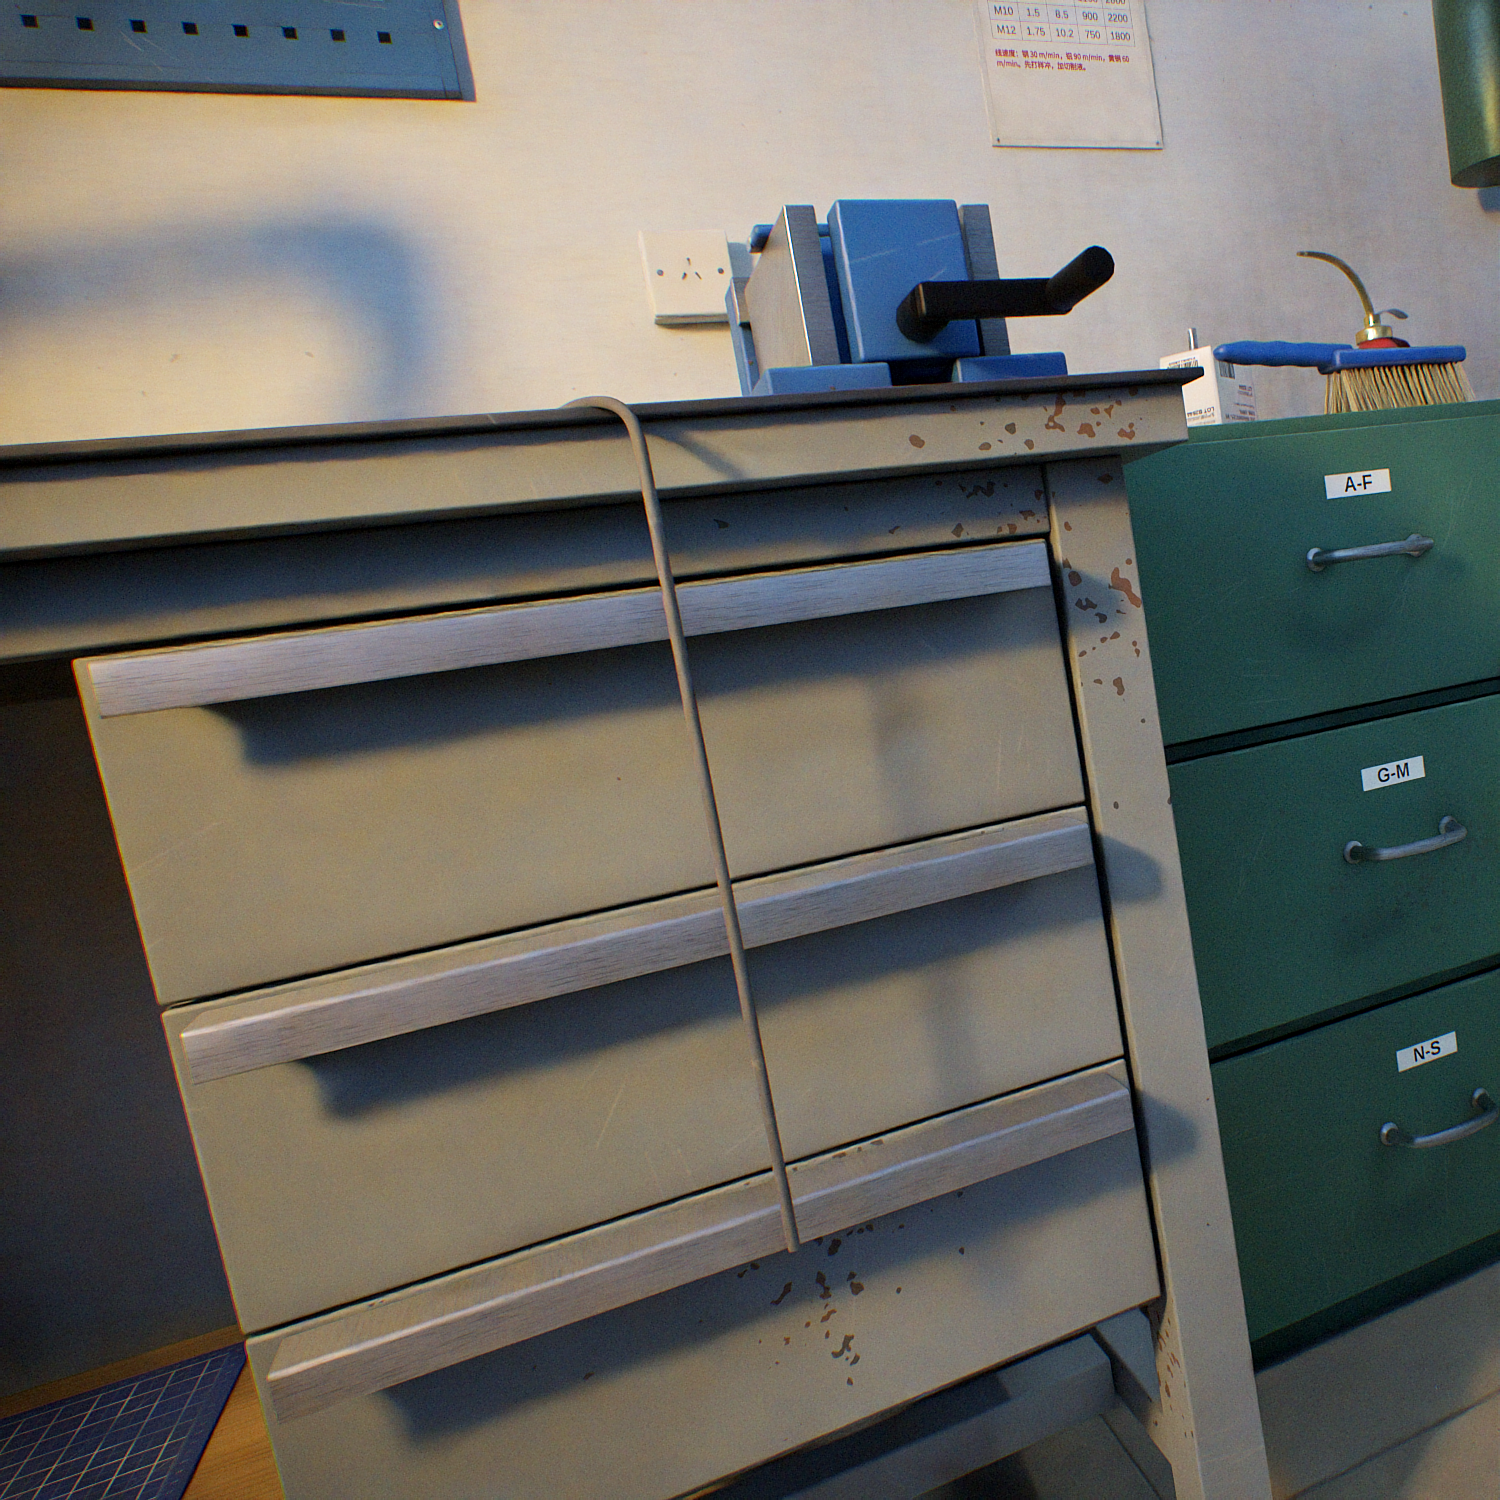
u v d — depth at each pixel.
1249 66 1.559
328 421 1.164
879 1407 0.692
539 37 1.222
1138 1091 0.750
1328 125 1.613
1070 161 1.464
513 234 1.221
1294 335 1.607
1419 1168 1.163
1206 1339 0.775
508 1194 0.606
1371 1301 1.190
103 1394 1.020
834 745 0.662
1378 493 1.105
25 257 1.064
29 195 1.063
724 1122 0.648
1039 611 0.708
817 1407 0.677
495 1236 0.604
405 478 0.542
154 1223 1.138
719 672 0.635
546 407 1.241
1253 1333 1.093
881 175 1.371
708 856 0.638
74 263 1.079
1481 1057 1.189
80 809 1.099
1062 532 0.706
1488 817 1.177
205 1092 0.551
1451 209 1.704
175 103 1.103
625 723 0.618
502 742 0.595
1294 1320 1.111
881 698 0.672
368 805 0.572
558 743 0.605
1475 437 1.148
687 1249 0.610
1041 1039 0.722
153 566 0.534
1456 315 1.717
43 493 0.490
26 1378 1.104
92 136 1.079
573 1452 0.624
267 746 0.555
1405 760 1.132
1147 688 0.734
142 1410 0.987
